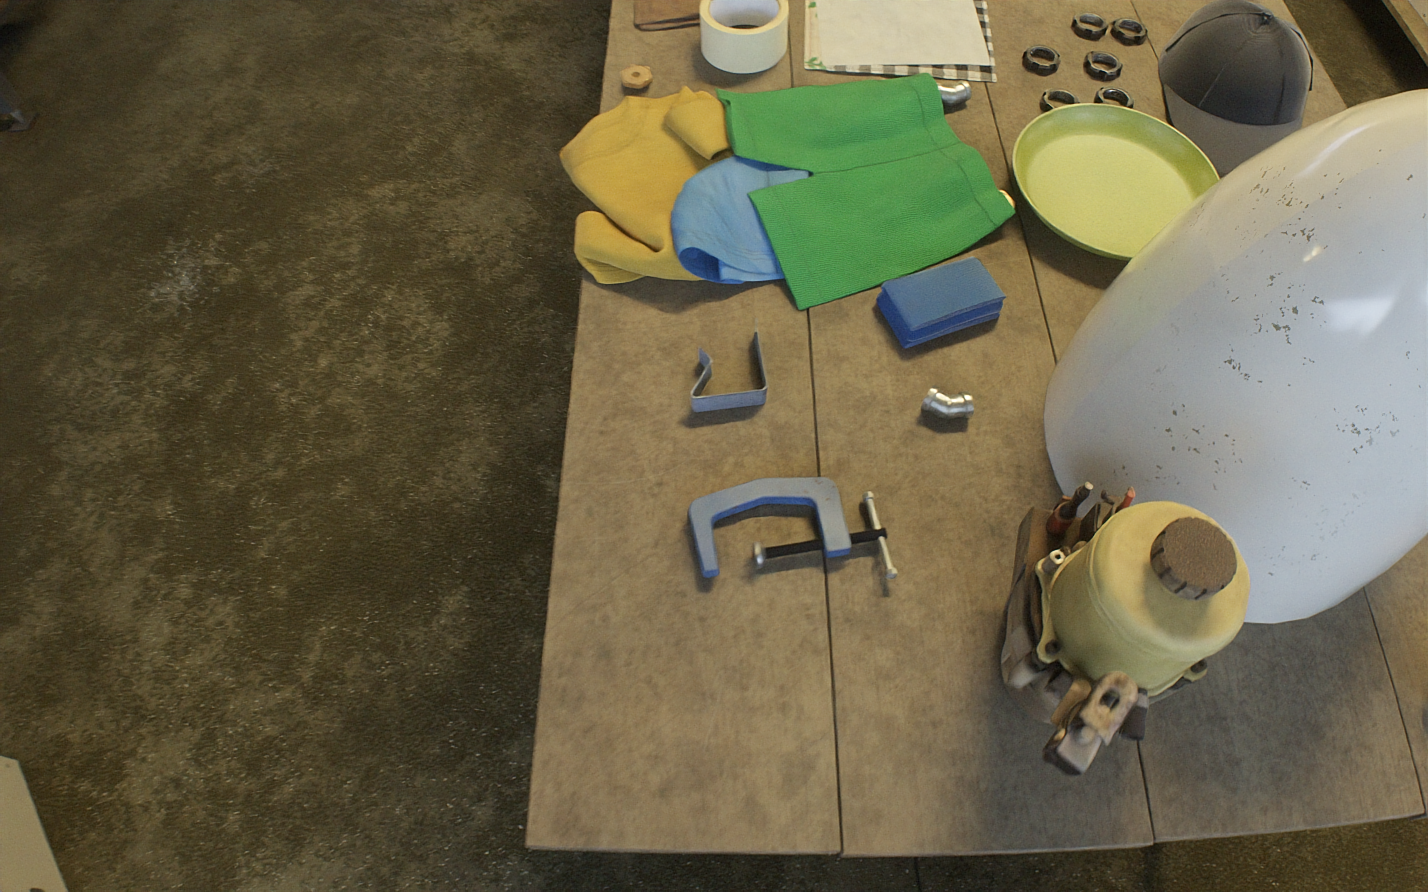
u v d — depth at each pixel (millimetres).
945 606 629
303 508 1584
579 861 1261
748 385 736
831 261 791
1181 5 987
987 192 814
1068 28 966
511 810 1302
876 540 648
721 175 817
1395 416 437
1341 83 2075
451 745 1355
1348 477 469
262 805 1314
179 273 1904
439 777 1331
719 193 804
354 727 1375
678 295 790
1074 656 476
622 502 685
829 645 630
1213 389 504
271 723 1382
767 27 905
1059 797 557
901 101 881
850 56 944
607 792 575
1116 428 588
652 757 585
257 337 1796
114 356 1792
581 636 631
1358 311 427
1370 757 552
